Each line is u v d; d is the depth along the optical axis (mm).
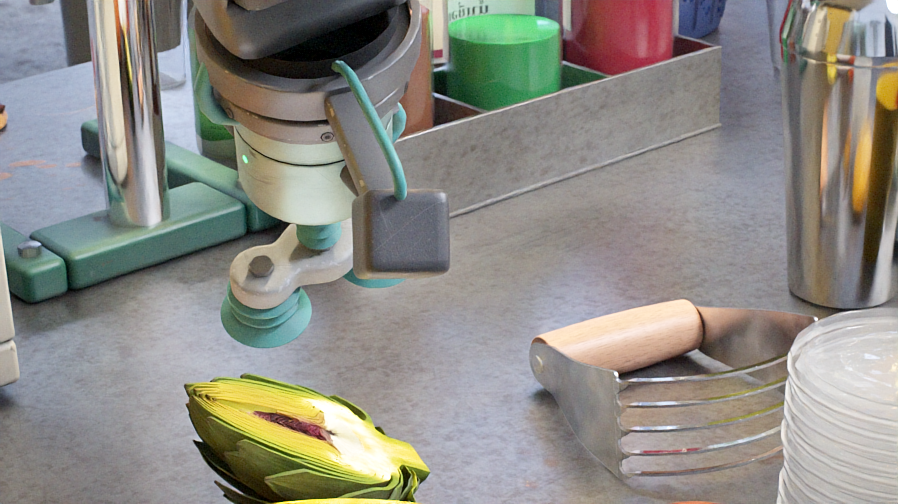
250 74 492
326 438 682
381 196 453
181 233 966
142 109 930
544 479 736
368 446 696
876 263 879
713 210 1030
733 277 935
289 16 482
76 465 751
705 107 1163
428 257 455
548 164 1072
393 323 887
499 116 1030
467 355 851
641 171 1096
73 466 750
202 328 885
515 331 876
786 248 914
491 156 1035
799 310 893
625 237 992
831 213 868
